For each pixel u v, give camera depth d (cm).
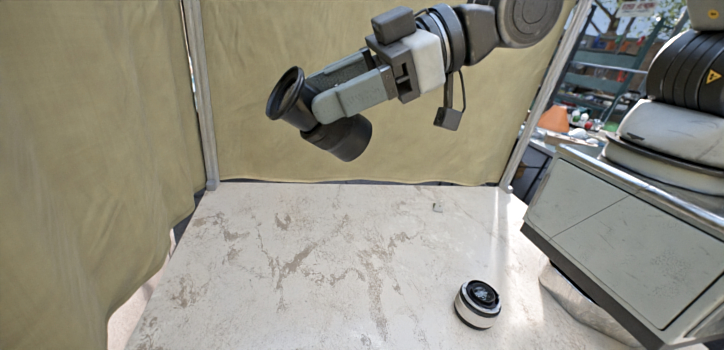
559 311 45.1
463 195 76.1
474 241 58.3
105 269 31.6
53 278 21.6
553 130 166.9
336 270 45.4
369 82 25.2
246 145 62.6
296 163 66.1
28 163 21.0
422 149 73.1
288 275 43.0
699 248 30.2
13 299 19.4
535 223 50.4
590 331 42.5
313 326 36.4
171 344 31.8
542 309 44.9
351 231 54.9
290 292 40.4
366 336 36.3
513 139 80.8
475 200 74.6
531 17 26.1
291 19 52.6
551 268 47.9
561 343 39.9
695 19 34.7
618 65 311.9
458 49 26.4
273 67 55.9
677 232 32.0
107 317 32.7
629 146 38.3
